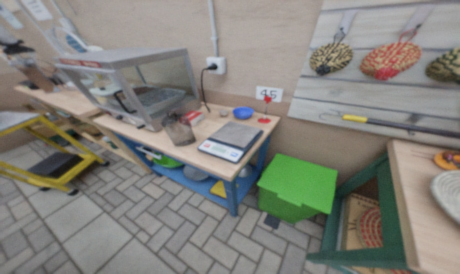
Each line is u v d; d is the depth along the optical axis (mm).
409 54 363
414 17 346
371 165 662
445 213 349
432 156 489
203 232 1003
